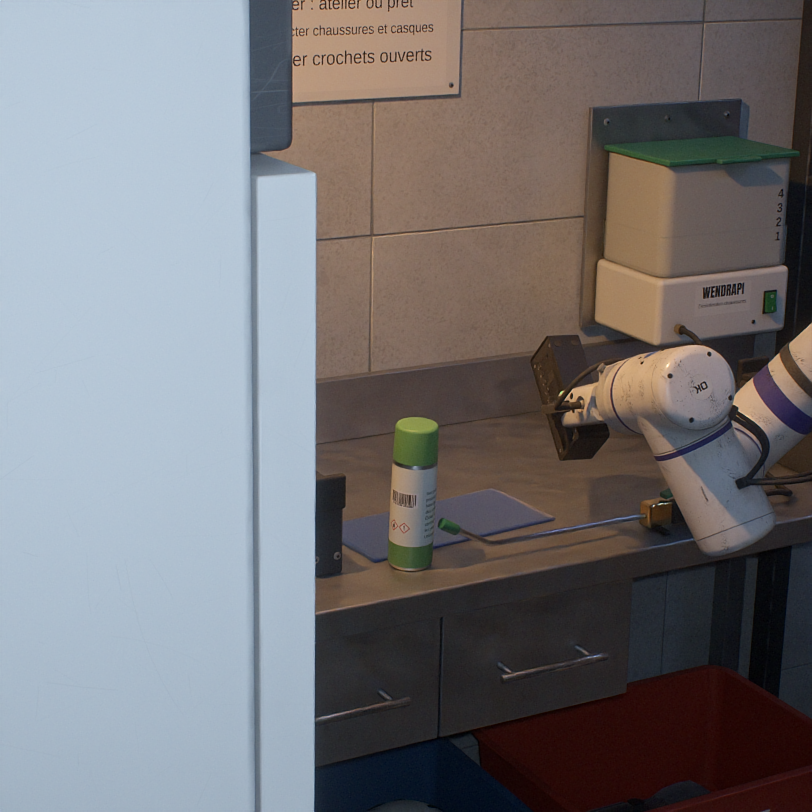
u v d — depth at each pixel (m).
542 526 2.451
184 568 0.610
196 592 0.615
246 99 0.576
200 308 0.587
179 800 0.634
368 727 2.255
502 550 2.364
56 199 0.554
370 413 2.802
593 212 2.914
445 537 2.395
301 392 0.617
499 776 2.870
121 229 0.567
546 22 2.790
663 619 3.242
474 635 2.297
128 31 0.550
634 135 2.912
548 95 2.828
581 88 2.854
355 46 2.637
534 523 2.455
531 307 2.920
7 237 0.550
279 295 0.603
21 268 0.554
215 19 0.563
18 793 0.603
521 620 2.327
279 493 0.624
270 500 0.623
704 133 2.978
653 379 2.080
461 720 2.324
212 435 0.602
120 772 0.620
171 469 0.598
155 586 0.607
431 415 2.857
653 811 2.667
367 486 2.592
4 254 0.551
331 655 2.199
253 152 0.607
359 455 2.725
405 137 2.726
